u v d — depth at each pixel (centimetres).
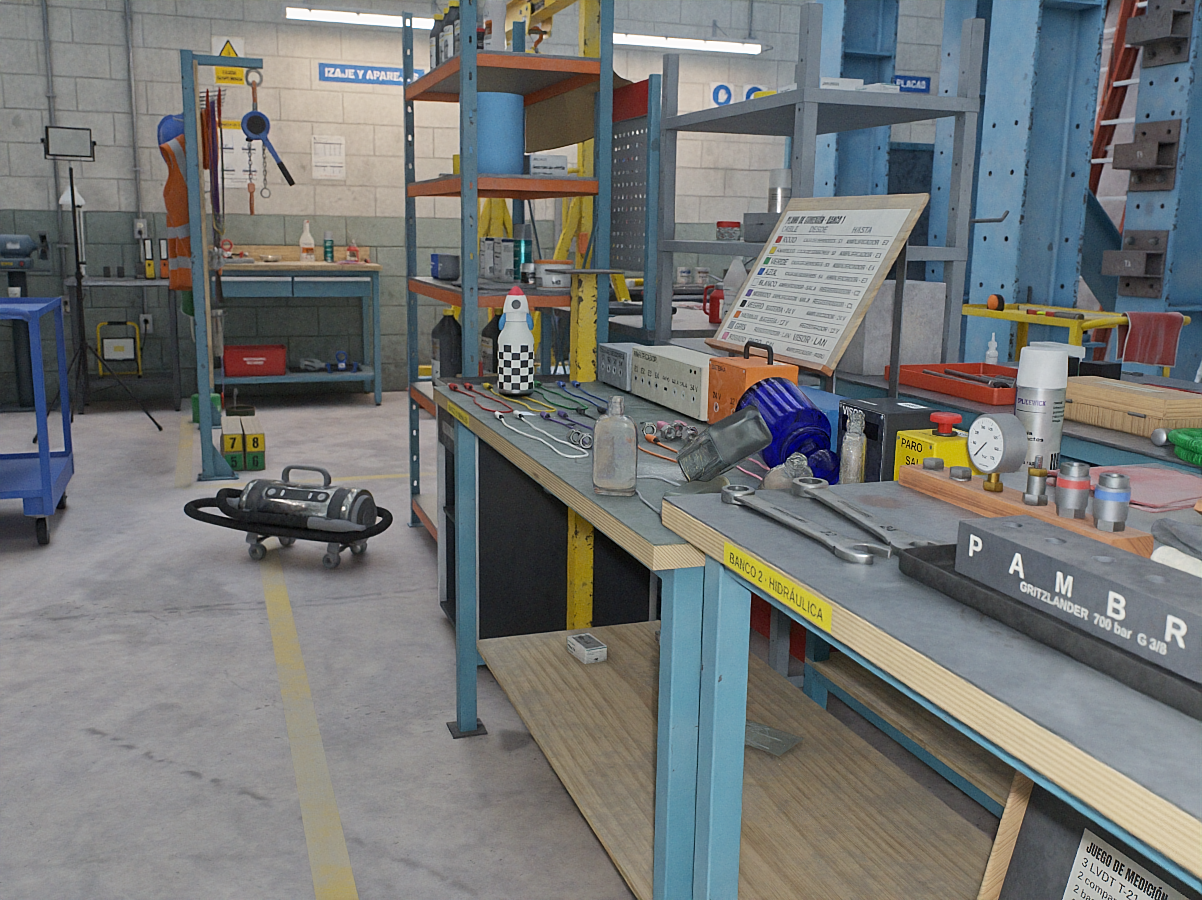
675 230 828.0
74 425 632.2
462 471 244.6
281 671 290.4
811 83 235.7
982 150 483.1
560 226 796.2
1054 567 84.7
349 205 746.9
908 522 113.6
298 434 616.9
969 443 120.1
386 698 275.0
